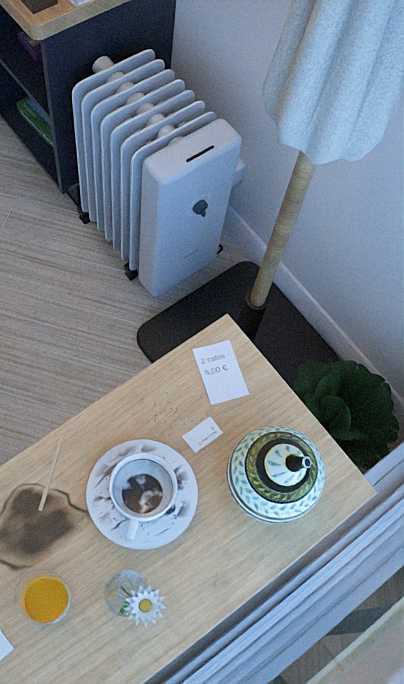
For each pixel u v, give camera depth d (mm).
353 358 1992
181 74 1915
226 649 1238
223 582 938
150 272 1909
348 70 935
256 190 1942
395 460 1471
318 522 981
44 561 928
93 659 885
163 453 983
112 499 902
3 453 1883
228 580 939
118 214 1900
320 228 1787
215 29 1666
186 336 2027
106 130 1634
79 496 967
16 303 2061
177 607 920
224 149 1583
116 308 2082
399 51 917
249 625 1269
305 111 1033
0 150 2272
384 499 1436
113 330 2053
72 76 1712
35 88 1879
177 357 1061
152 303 2099
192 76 1875
